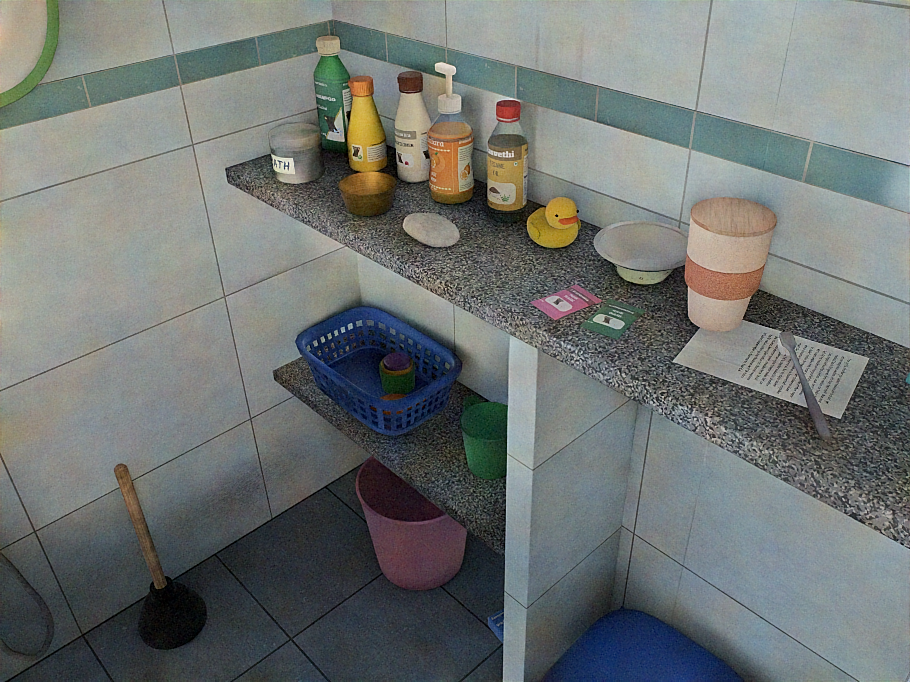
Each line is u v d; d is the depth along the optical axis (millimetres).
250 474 1753
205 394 1582
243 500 1770
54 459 1409
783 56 877
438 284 1063
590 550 1362
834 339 918
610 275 1052
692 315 944
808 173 908
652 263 1056
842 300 941
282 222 1547
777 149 924
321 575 1717
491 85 1219
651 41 990
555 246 1101
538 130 1188
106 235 1313
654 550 1379
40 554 1465
